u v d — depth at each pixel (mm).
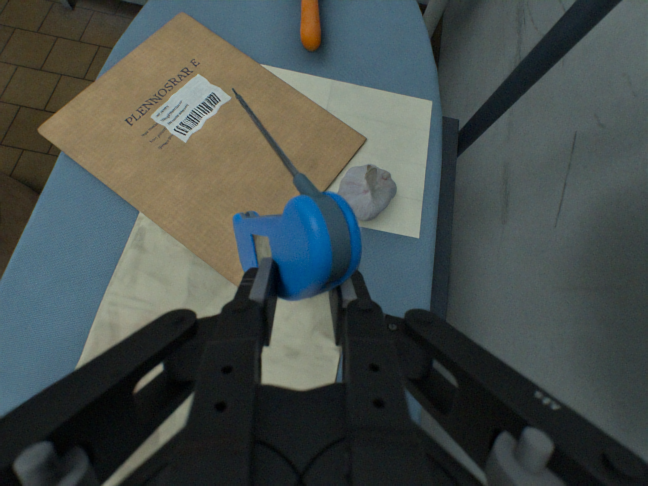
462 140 480
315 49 330
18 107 1279
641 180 404
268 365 260
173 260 276
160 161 297
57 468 53
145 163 295
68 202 283
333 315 118
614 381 389
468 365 74
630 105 440
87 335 256
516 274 610
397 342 89
